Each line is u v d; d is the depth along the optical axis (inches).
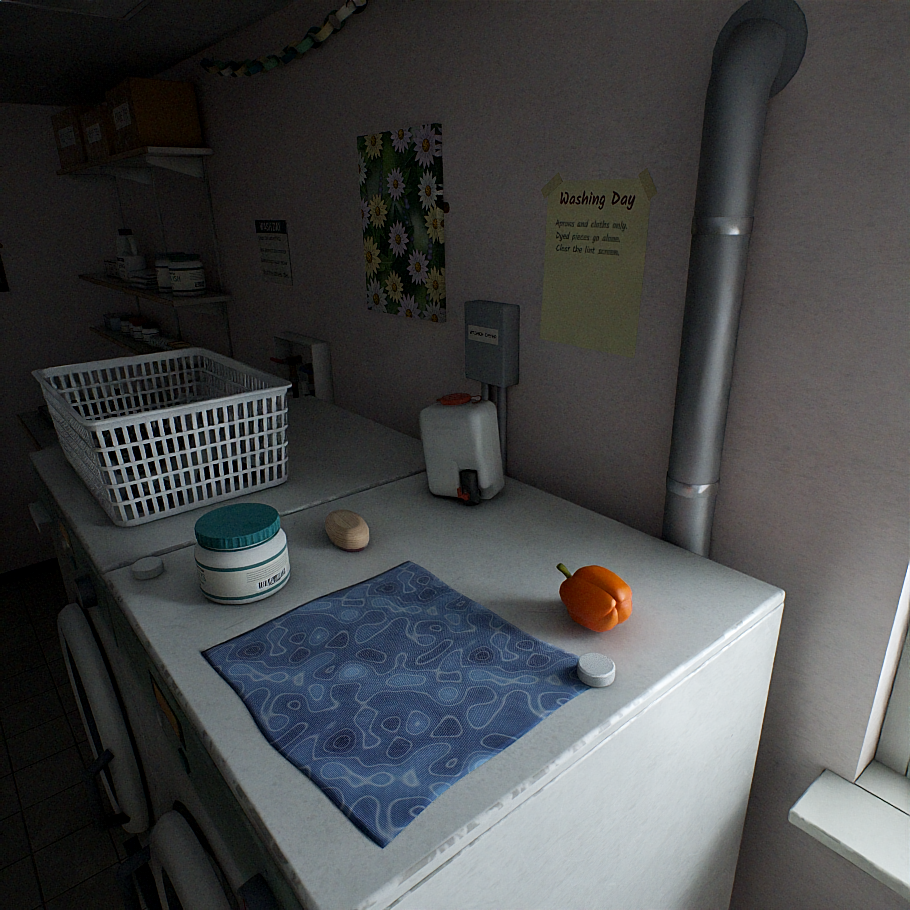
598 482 48.73
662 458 43.81
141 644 33.85
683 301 39.90
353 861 21.30
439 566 38.65
